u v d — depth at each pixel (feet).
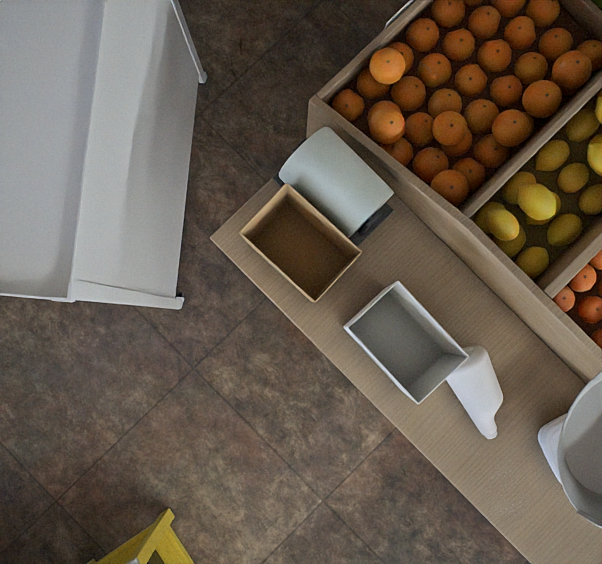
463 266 4.654
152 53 4.802
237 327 7.064
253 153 7.219
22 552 6.814
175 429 6.960
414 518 6.963
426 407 4.568
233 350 7.044
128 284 4.720
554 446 4.350
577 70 4.485
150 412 6.966
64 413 6.938
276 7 7.357
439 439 4.553
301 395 7.028
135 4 4.248
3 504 6.846
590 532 4.535
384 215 4.645
